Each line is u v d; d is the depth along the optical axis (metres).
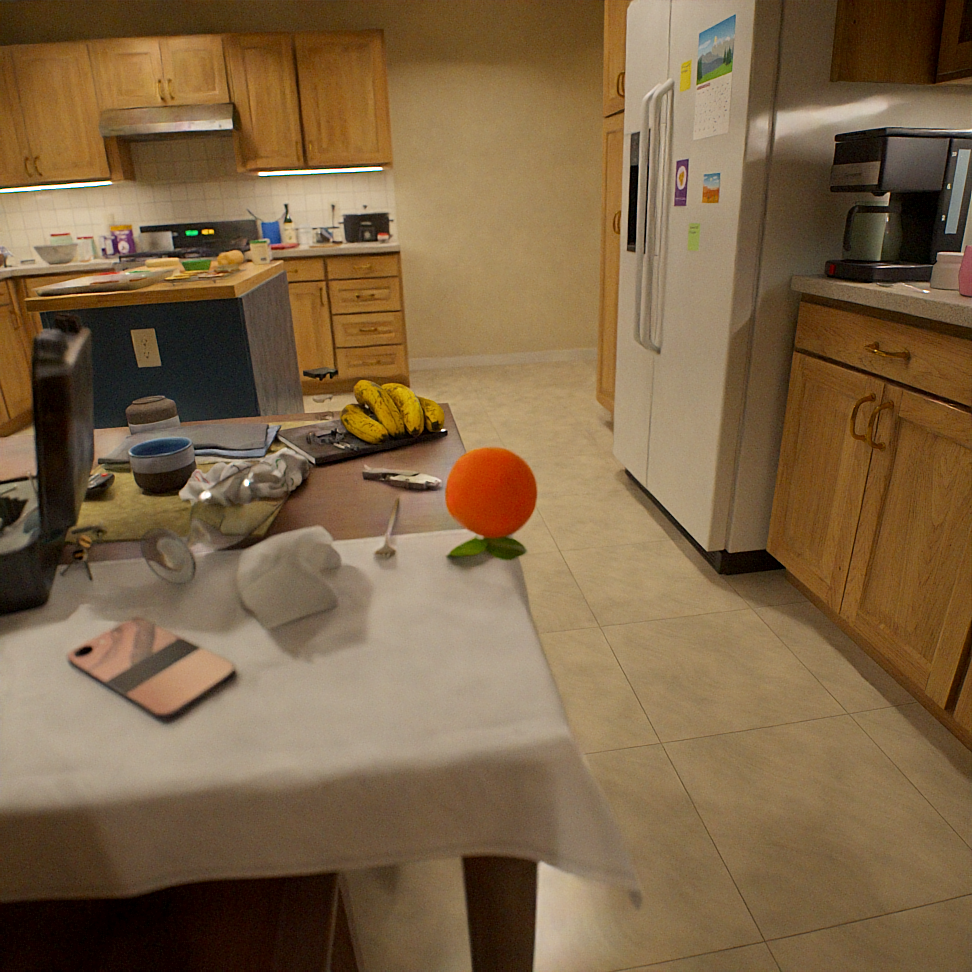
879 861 1.158
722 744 1.445
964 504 1.251
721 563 2.072
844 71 1.542
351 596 0.645
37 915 0.646
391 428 1.036
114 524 0.808
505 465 0.684
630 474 2.826
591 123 4.484
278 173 4.316
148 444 0.920
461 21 4.148
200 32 3.970
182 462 0.884
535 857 0.458
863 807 1.269
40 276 3.813
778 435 1.920
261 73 3.831
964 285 1.286
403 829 0.453
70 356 0.595
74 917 0.645
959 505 1.261
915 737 1.430
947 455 1.282
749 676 1.651
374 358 4.261
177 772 0.439
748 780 1.349
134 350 2.033
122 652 0.555
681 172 1.962
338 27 4.068
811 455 1.731
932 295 1.311
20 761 0.451
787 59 1.542
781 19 1.516
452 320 4.859
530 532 2.434
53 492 0.600
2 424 3.627
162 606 0.637
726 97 1.663
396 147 4.378
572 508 2.613
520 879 0.535
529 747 0.455
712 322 1.868
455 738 0.464
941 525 1.310
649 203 2.076
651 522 2.475
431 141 4.393
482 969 0.578
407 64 4.201
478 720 0.482
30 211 4.193
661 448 2.322
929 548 1.347
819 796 1.301
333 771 0.440
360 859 0.458
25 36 3.834
